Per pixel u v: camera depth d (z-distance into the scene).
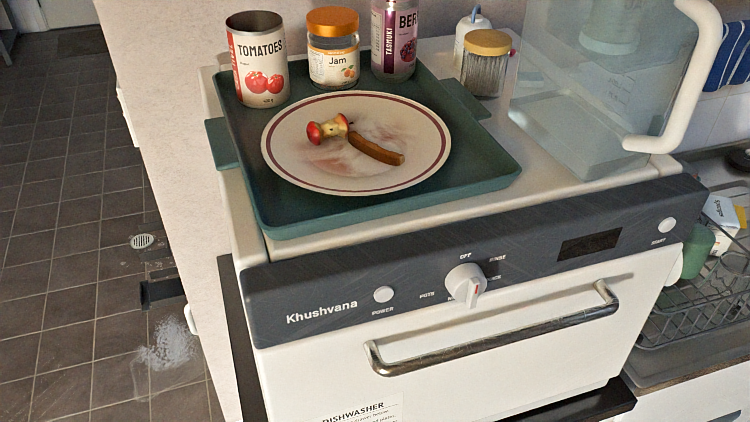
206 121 0.704
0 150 3.021
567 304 0.715
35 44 4.026
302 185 0.612
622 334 0.817
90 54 3.913
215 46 0.910
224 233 1.155
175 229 1.110
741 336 1.052
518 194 0.646
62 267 2.376
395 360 0.670
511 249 0.607
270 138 0.684
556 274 0.674
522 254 0.619
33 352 2.053
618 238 0.658
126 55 0.875
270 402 0.643
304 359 0.612
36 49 3.964
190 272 1.192
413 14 0.769
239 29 0.762
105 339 2.100
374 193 0.603
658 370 0.994
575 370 0.842
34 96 3.464
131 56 0.879
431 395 0.751
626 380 0.992
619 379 0.969
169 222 1.096
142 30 0.860
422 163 0.655
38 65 3.779
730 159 1.462
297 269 0.555
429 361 0.610
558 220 0.616
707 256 1.110
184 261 1.168
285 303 0.546
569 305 0.718
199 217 1.111
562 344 0.778
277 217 0.602
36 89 3.530
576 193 0.659
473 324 0.675
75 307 2.214
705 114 1.391
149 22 0.856
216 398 1.921
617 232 0.649
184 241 1.136
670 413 1.102
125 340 2.098
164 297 1.265
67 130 3.178
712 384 1.075
